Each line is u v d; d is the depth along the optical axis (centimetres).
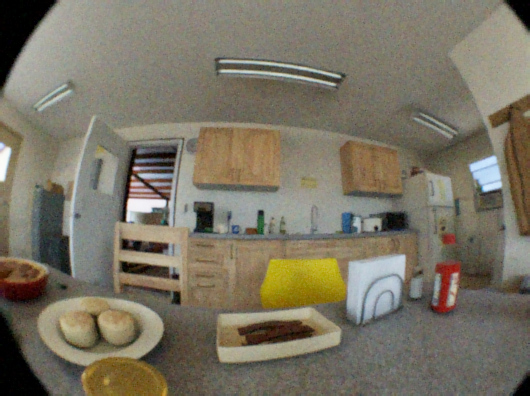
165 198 1425.7
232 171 202.4
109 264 167.8
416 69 122.8
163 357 16.8
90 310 15.5
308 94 191.6
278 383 15.6
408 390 9.8
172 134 231.9
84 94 114.1
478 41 44.6
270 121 250.9
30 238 92.7
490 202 170.4
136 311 24.8
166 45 103.7
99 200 156.6
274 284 87.0
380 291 32.8
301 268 91.2
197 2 70.2
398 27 83.4
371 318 31.1
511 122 43.9
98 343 12.2
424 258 200.6
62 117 125.6
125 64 106.0
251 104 210.7
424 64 112.4
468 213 224.7
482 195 187.6
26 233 88.9
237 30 104.8
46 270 17.3
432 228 195.2
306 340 22.6
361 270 31.8
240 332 27.4
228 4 78.2
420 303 33.1
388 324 27.6
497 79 46.0
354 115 225.7
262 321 32.2
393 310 32.6
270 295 85.1
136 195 1363.0
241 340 25.1
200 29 97.1
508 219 59.2
